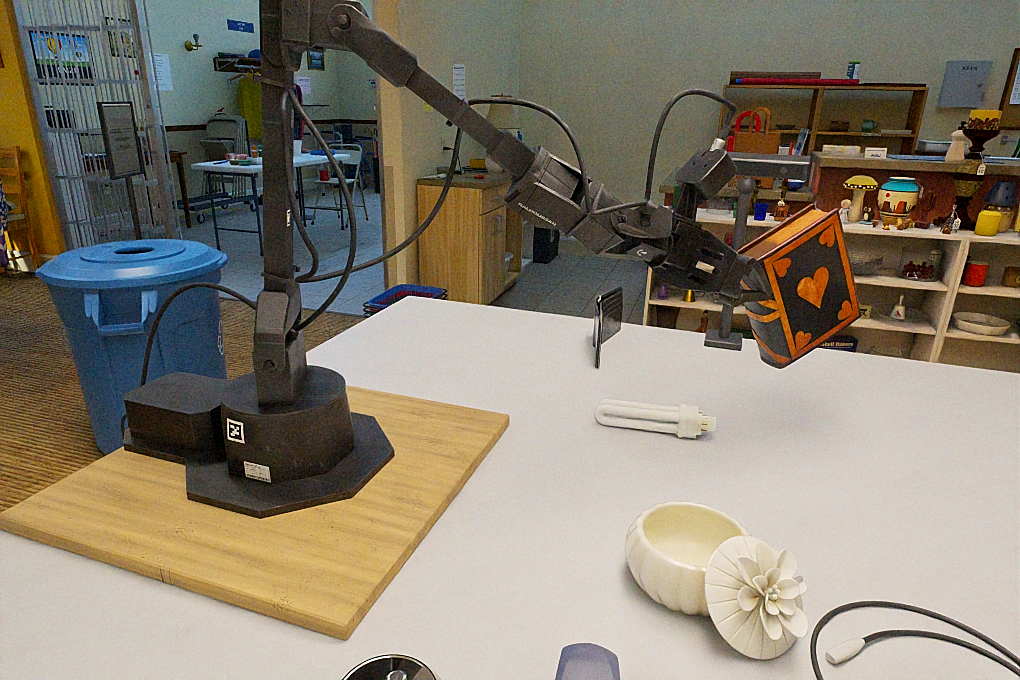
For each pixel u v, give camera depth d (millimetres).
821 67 4764
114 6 4007
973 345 3023
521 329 1154
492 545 595
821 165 3047
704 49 4964
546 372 974
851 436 805
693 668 470
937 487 701
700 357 1044
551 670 466
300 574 529
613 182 5500
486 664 470
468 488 681
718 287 640
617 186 5500
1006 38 4378
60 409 2807
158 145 4225
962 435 813
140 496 627
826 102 4825
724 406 877
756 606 481
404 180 3735
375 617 510
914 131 4455
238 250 5707
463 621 508
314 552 555
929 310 2924
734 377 971
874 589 551
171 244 2472
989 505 671
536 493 675
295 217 558
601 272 5235
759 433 807
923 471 731
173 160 6299
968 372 1008
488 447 744
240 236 6265
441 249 3938
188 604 519
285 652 476
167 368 2307
